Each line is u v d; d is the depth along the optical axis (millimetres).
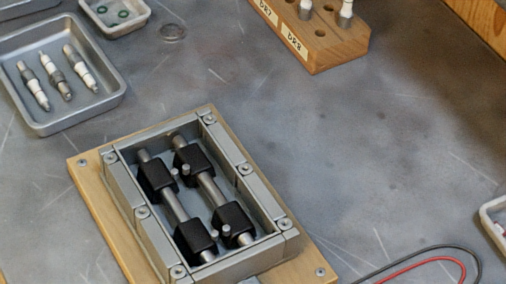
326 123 924
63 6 1035
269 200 777
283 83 962
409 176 880
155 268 762
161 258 731
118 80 915
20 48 972
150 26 1016
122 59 976
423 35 1028
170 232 789
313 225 834
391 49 1008
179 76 962
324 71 978
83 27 969
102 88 939
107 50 985
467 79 981
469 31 1038
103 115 918
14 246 801
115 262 795
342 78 971
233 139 878
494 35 1013
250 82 960
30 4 1007
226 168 825
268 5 1005
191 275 722
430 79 977
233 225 766
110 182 809
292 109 936
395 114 938
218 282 740
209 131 828
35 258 793
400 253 816
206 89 950
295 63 984
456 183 877
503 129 931
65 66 960
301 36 959
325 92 955
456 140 917
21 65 939
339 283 791
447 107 949
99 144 891
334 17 984
